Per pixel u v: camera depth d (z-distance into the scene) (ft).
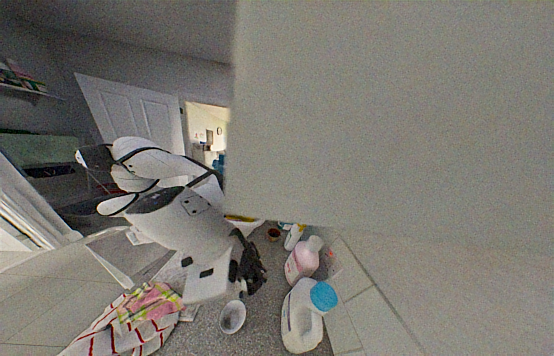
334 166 0.216
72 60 4.091
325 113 0.174
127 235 2.189
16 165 2.699
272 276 1.497
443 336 0.526
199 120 12.077
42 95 3.796
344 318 0.972
